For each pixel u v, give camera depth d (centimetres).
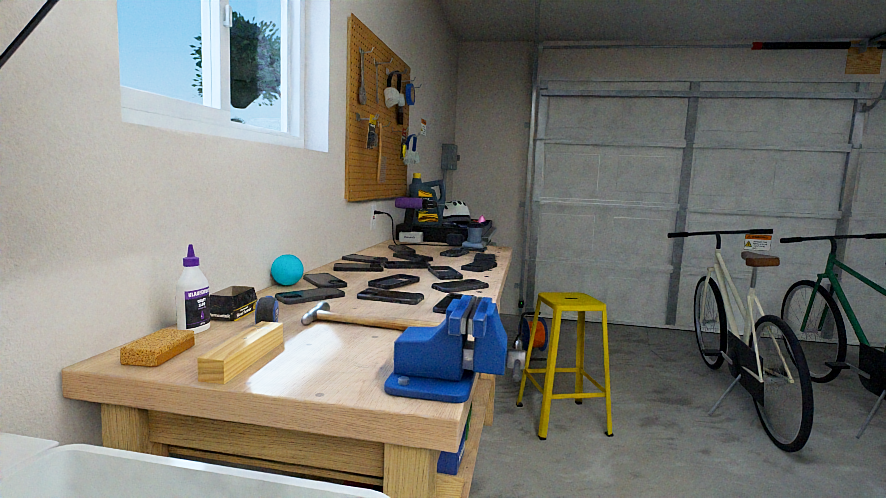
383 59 222.8
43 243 74.6
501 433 241.1
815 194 399.4
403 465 73.0
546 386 236.7
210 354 76.5
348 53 185.8
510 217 448.7
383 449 75.8
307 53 172.2
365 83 201.7
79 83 78.7
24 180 71.2
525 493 195.4
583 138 424.1
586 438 239.7
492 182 448.0
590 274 440.3
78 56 78.3
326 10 169.2
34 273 73.5
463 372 79.6
